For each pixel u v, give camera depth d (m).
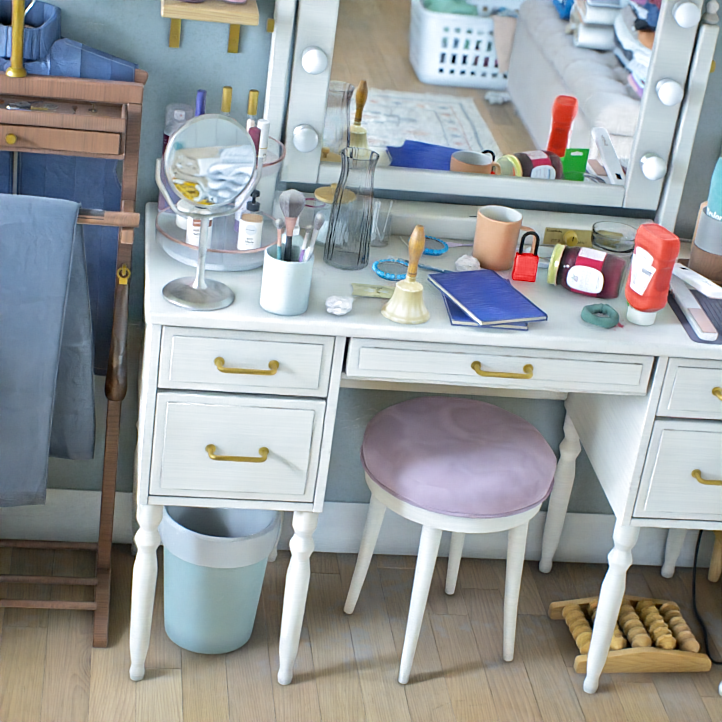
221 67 2.993
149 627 2.970
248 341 2.711
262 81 3.014
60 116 2.750
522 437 3.074
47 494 3.345
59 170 2.930
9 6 2.850
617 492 2.997
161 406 2.751
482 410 3.151
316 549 3.473
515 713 3.072
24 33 2.804
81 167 2.934
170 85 2.997
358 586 3.249
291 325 2.688
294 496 2.861
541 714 3.079
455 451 3.001
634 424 2.926
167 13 2.801
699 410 2.874
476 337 2.738
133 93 2.808
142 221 3.110
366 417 3.360
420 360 2.765
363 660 3.158
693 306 2.907
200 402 2.756
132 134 2.836
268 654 3.142
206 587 3.029
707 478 2.941
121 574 3.311
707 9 2.990
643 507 2.957
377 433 3.028
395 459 2.959
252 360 2.728
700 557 3.598
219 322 2.671
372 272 2.904
